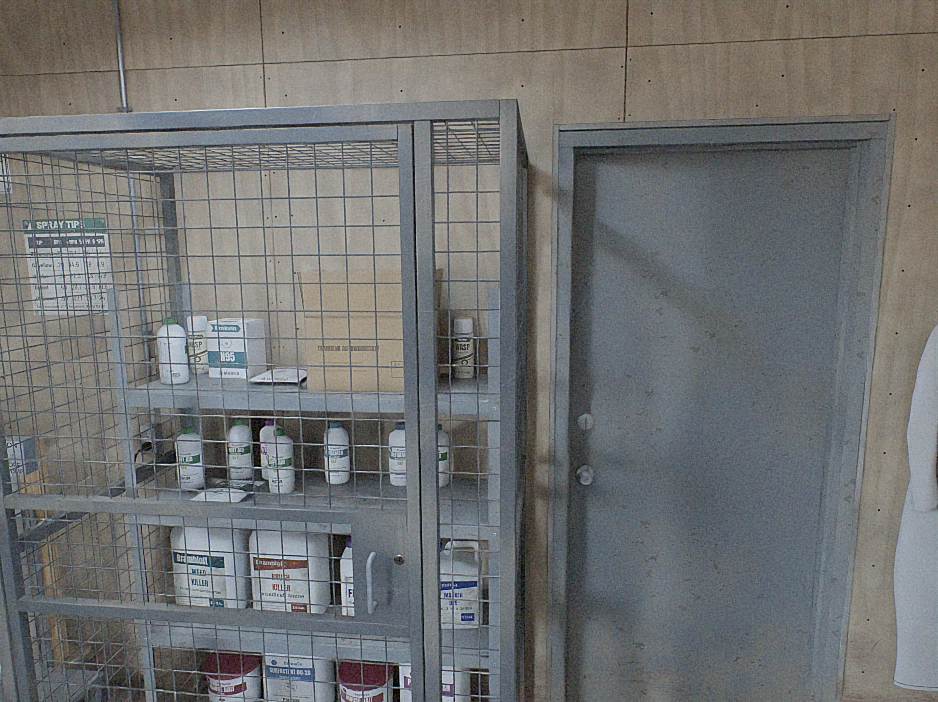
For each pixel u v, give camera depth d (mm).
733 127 2037
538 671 2424
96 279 2391
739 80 2013
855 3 1940
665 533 2385
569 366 2280
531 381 2249
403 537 1424
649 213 2211
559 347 2218
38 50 2281
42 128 1370
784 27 1974
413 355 1351
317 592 2106
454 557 2068
